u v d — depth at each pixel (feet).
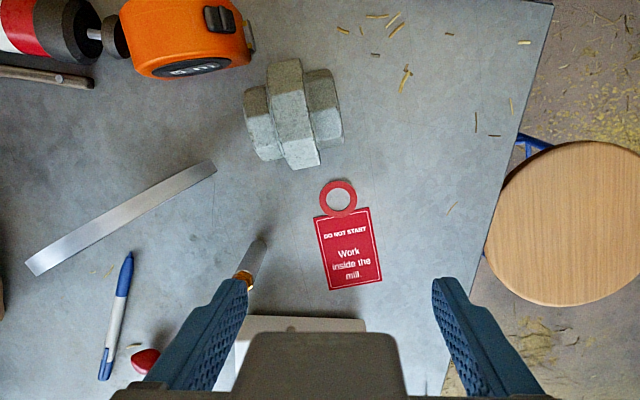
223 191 0.976
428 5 0.846
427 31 0.860
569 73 3.497
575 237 2.052
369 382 0.197
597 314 4.179
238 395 0.193
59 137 0.947
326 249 1.008
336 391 0.192
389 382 0.196
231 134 0.935
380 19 0.856
